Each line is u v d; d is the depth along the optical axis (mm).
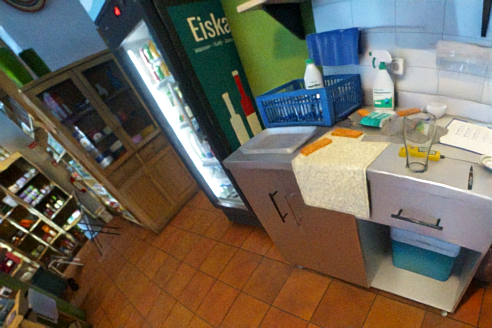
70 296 1506
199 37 493
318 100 691
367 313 1360
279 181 748
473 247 715
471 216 610
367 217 752
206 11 432
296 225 982
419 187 580
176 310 1383
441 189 559
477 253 848
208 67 630
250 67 777
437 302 1238
